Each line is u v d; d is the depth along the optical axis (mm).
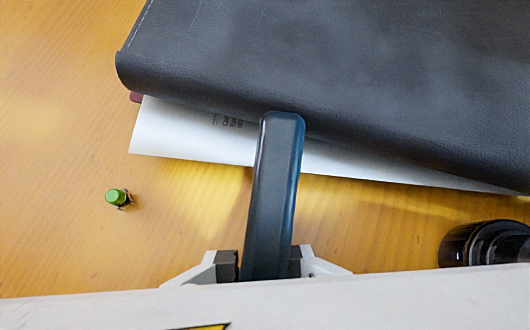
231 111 167
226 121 196
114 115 222
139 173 209
